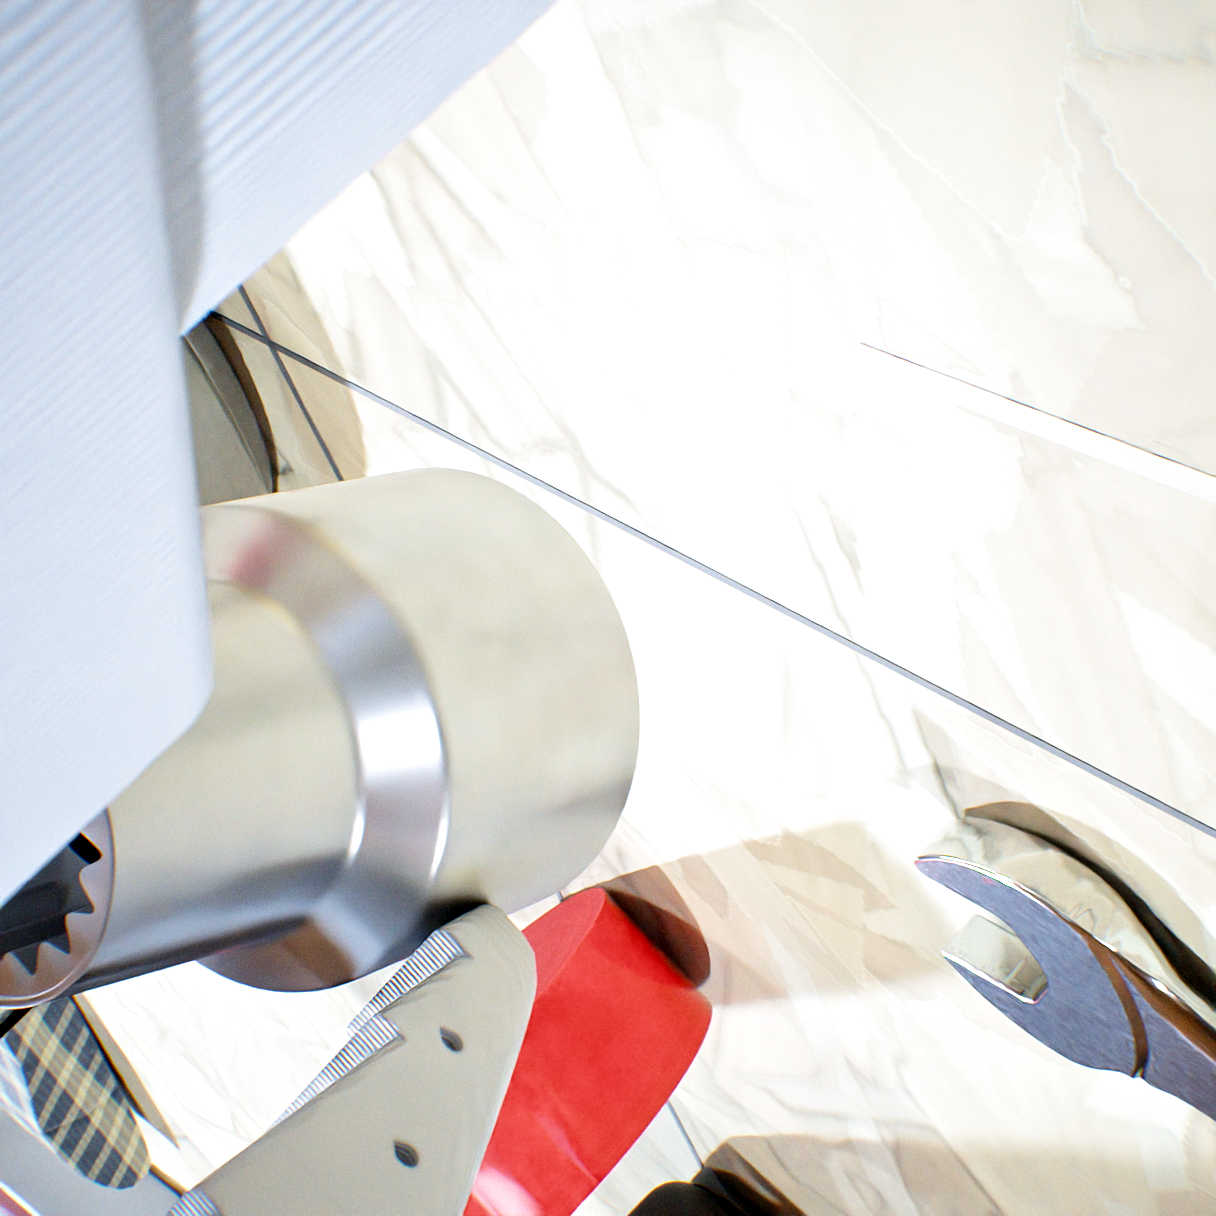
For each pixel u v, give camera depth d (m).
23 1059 0.729
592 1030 0.338
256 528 0.178
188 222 0.056
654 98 0.226
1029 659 0.247
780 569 0.269
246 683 0.169
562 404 0.277
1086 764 0.253
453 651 0.176
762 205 0.225
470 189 0.259
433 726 0.173
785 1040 0.363
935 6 0.192
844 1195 0.391
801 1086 0.371
